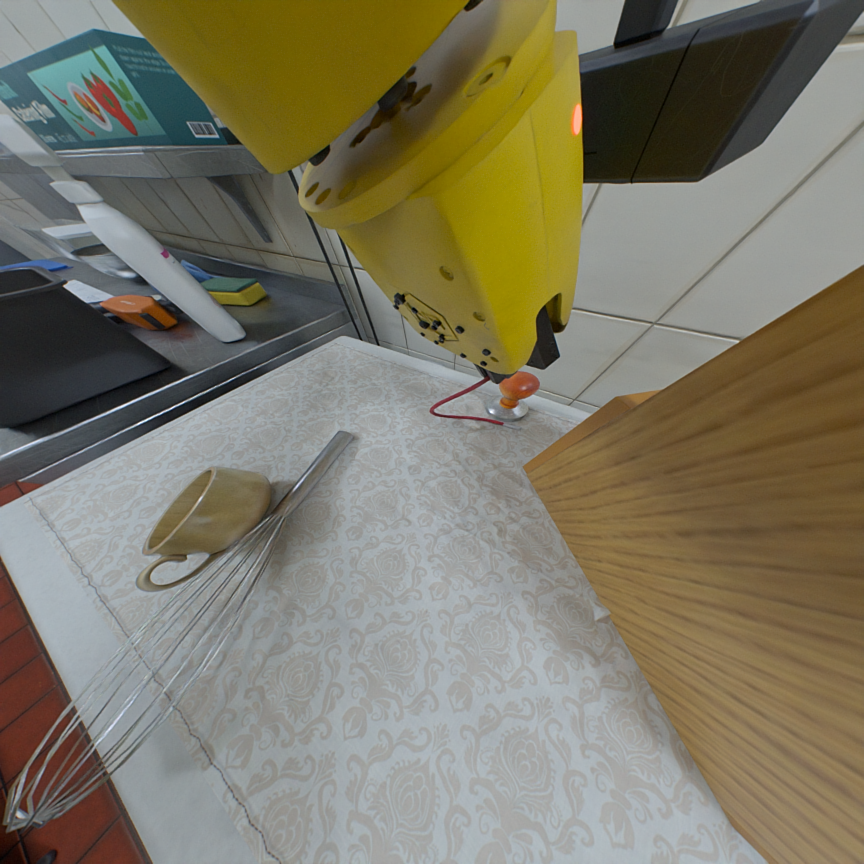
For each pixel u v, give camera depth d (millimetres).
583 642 168
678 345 302
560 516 206
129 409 334
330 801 128
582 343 363
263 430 302
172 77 275
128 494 247
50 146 419
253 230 504
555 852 118
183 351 412
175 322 473
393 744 140
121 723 148
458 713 148
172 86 278
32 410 298
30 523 231
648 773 132
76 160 357
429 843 120
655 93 57
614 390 407
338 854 119
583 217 246
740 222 201
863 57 135
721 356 77
